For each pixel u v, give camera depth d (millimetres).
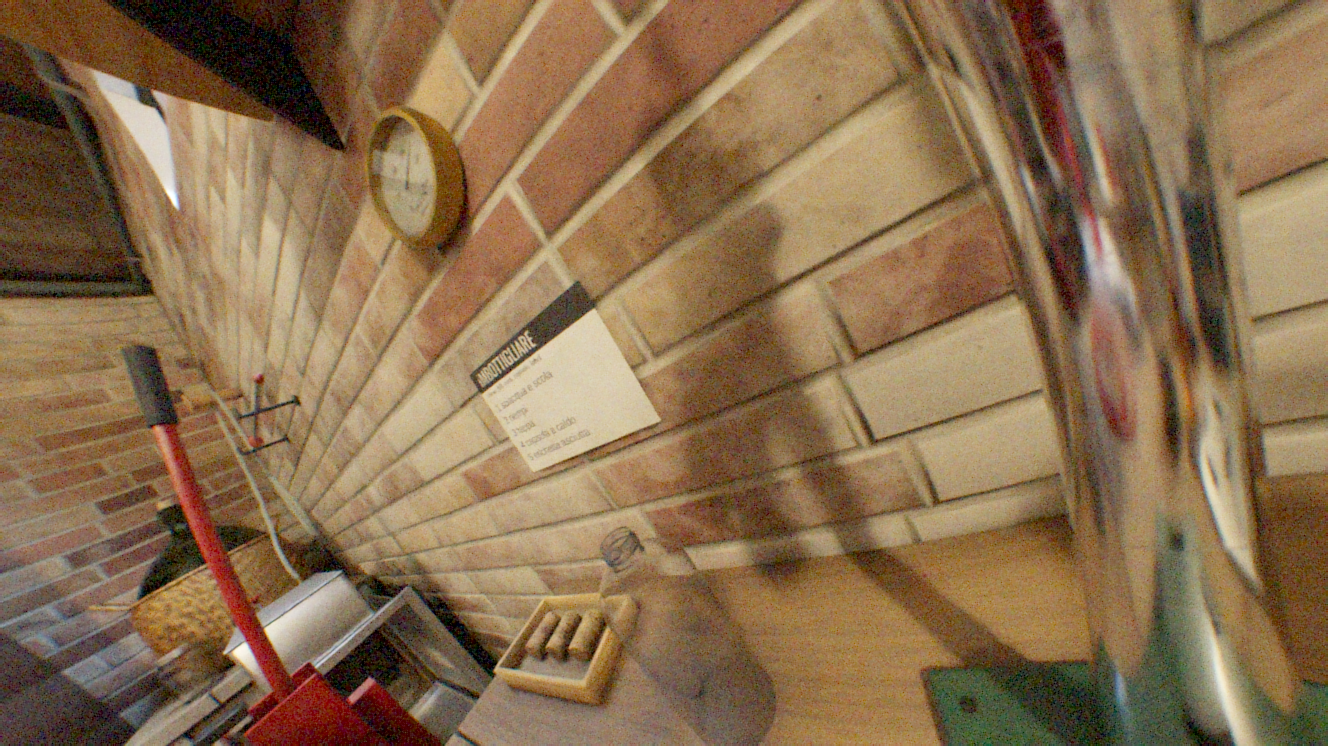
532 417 348
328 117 300
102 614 756
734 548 312
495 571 569
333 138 298
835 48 150
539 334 299
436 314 353
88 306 931
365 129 295
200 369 1141
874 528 244
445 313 346
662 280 236
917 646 167
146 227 812
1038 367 62
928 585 194
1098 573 62
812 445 239
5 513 711
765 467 262
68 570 744
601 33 189
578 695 247
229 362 856
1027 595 155
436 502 548
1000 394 178
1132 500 51
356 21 251
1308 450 128
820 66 156
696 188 205
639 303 250
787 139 175
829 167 171
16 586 690
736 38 164
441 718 835
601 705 239
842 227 180
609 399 295
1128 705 67
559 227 256
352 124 300
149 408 324
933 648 161
